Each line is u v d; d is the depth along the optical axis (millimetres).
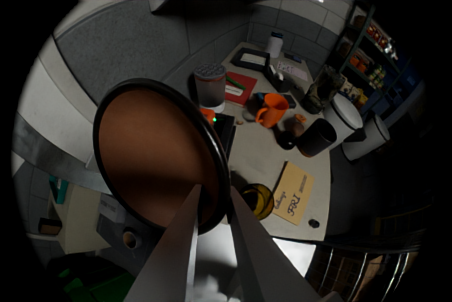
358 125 549
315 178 342
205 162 97
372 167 1209
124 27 84
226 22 400
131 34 107
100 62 89
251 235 51
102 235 398
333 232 879
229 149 352
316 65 950
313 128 292
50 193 228
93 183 143
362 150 962
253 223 60
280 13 591
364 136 553
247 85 474
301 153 372
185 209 67
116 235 418
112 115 78
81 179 116
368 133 816
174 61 260
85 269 363
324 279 439
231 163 351
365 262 216
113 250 711
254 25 806
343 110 579
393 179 886
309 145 323
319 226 282
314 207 306
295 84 539
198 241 350
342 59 571
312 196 320
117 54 109
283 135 358
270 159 361
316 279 506
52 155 56
